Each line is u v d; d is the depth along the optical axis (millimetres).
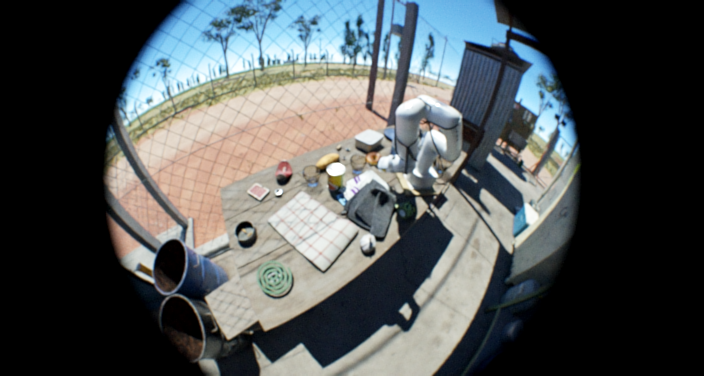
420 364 449
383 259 1140
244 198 603
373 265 1102
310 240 488
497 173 2254
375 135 957
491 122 1664
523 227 1015
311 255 438
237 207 563
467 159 1571
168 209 856
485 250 1108
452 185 1855
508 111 1331
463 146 2290
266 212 564
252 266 400
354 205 567
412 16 733
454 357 409
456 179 1923
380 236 500
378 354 567
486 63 1265
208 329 302
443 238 1271
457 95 1977
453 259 1094
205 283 574
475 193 1768
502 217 1421
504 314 436
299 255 454
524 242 829
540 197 1106
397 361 505
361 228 547
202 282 547
